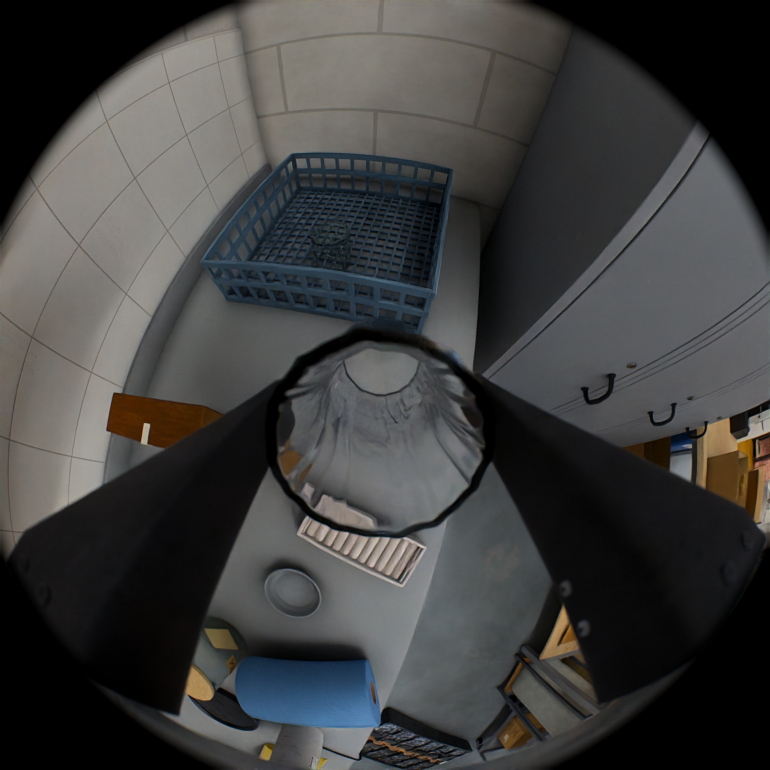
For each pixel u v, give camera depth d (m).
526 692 0.648
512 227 0.499
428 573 0.358
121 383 0.349
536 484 0.052
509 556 1.153
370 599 0.342
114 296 0.285
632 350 0.324
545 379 0.519
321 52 0.226
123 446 0.355
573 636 0.781
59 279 0.153
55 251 0.125
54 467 0.180
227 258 0.423
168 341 0.448
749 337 0.116
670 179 0.078
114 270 0.265
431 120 0.397
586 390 0.494
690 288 0.160
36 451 0.142
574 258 0.259
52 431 0.183
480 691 0.851
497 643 0.983
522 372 0.519
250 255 0.496
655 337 0.270
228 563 0.342
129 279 0.308
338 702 0.184
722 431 0.453
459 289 0.504
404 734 0.625
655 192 0.102
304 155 0.472
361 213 0.560
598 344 0.349
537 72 0.185
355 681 0.219
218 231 0.496
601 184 0.179
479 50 0.181
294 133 0.463
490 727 0.681
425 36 0.173
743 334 0.126
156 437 0.159
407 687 0.883
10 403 0.088
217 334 0.456
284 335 0.459
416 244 0.526
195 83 0.164
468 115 0.360
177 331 0.455
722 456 0.343
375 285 0.361
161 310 0.408
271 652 0.293
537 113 0.291
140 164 0.203
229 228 0.393
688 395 0.349
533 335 0.391
